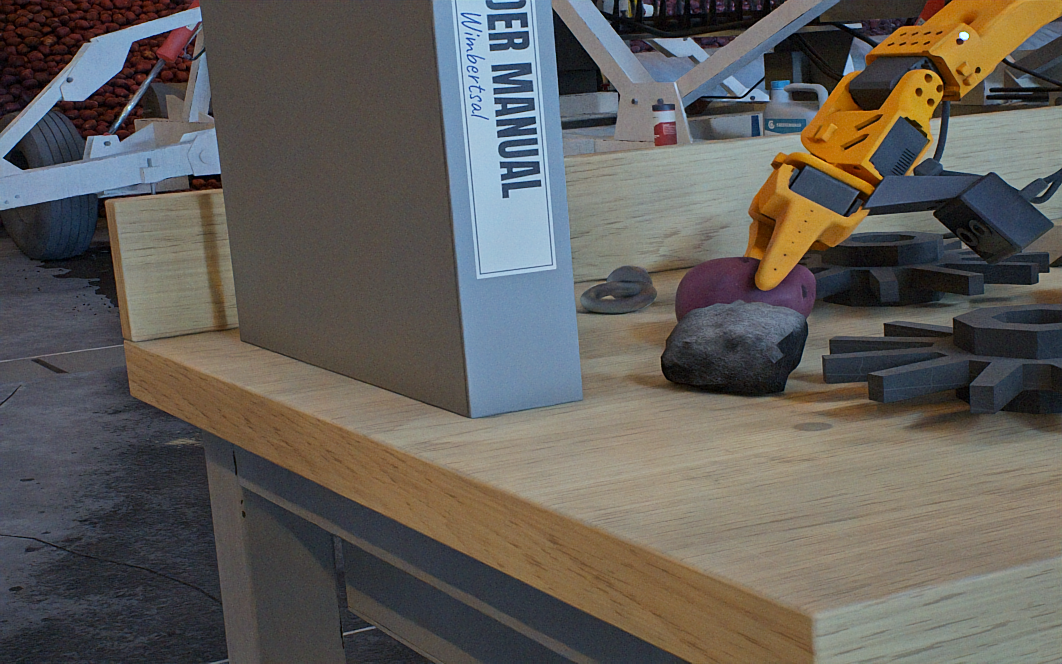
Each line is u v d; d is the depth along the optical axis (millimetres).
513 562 643
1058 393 691
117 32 7110
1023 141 1272
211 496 1025
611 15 6546
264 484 946
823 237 887
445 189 740
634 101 5186
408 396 806
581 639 674
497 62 738
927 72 916
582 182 1115
